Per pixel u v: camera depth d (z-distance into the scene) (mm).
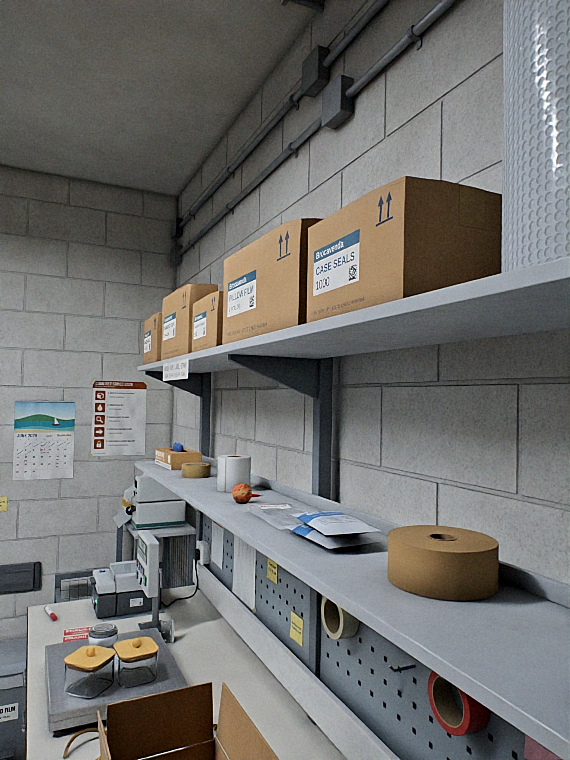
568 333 862
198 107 2256
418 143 1217
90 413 3032
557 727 482
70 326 2996
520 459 943
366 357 1381
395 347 1121
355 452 1414
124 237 3128
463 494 1060
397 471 1256
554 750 475
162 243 3221
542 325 767
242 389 2190
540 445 903
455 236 761
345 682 1333
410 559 812
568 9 503
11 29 1795
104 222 3083
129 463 3117
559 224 504
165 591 2408
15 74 2048
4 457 2848
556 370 880
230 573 2100
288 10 1683
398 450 1250
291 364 1440
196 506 1497
